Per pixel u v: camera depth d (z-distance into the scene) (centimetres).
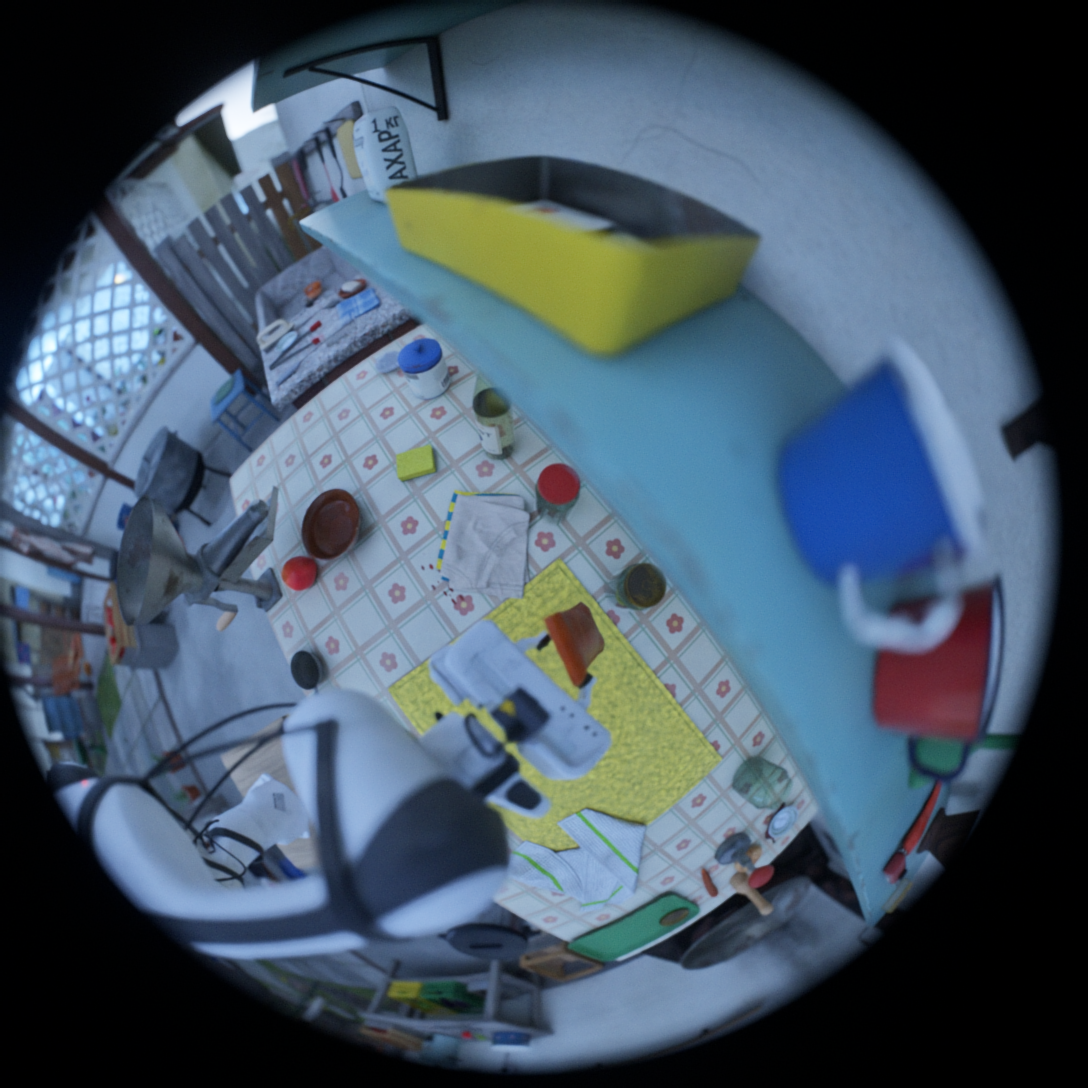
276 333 72.9
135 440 93.0
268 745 42.0
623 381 11.9
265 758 40.9
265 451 64.9
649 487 10.6
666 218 13.2
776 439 11.3
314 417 66.9
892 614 8.1
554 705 28.2
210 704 109.8
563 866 37.6
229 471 153.3
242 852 16.5
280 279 100.2
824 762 7.0
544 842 40.5
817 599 9.2
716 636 10.8
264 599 52.3
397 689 49.8
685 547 10.0
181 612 125.6
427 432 64.0
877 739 6.6
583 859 38.3
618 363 12.2
